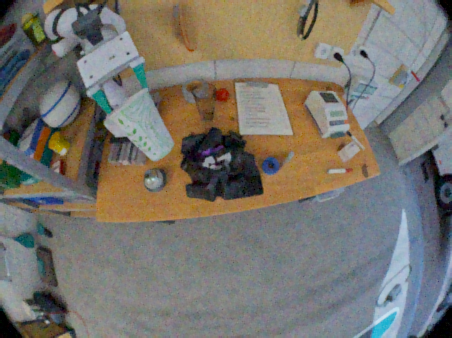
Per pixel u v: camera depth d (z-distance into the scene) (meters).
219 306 0.956
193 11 0.378
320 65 0.657
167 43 0.477
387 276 0.886
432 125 0.774
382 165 1.471
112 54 0.191
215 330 0.847
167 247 1.153
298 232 1.209
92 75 0.186
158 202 0.480
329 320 0.803
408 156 1.295
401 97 1.157
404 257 0.930
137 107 0.196
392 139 1.588
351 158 0.553
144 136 0.224
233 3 0.365
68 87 0.385
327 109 0.522
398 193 1.306
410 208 1.200
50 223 1.097
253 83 0.685
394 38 0.353
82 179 0.431
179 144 0.564
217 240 1.191
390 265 0.940
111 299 0.882
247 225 1.242
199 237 1.198
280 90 0.685
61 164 0.402
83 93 0.562
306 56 0.591
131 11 0.312
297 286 1.011
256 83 0.686
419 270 0.734
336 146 0.573
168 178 0.513
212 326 0.866
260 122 0.603
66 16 0.113
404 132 1.323
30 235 0.833
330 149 0.567
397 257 0.960
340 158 0.551
